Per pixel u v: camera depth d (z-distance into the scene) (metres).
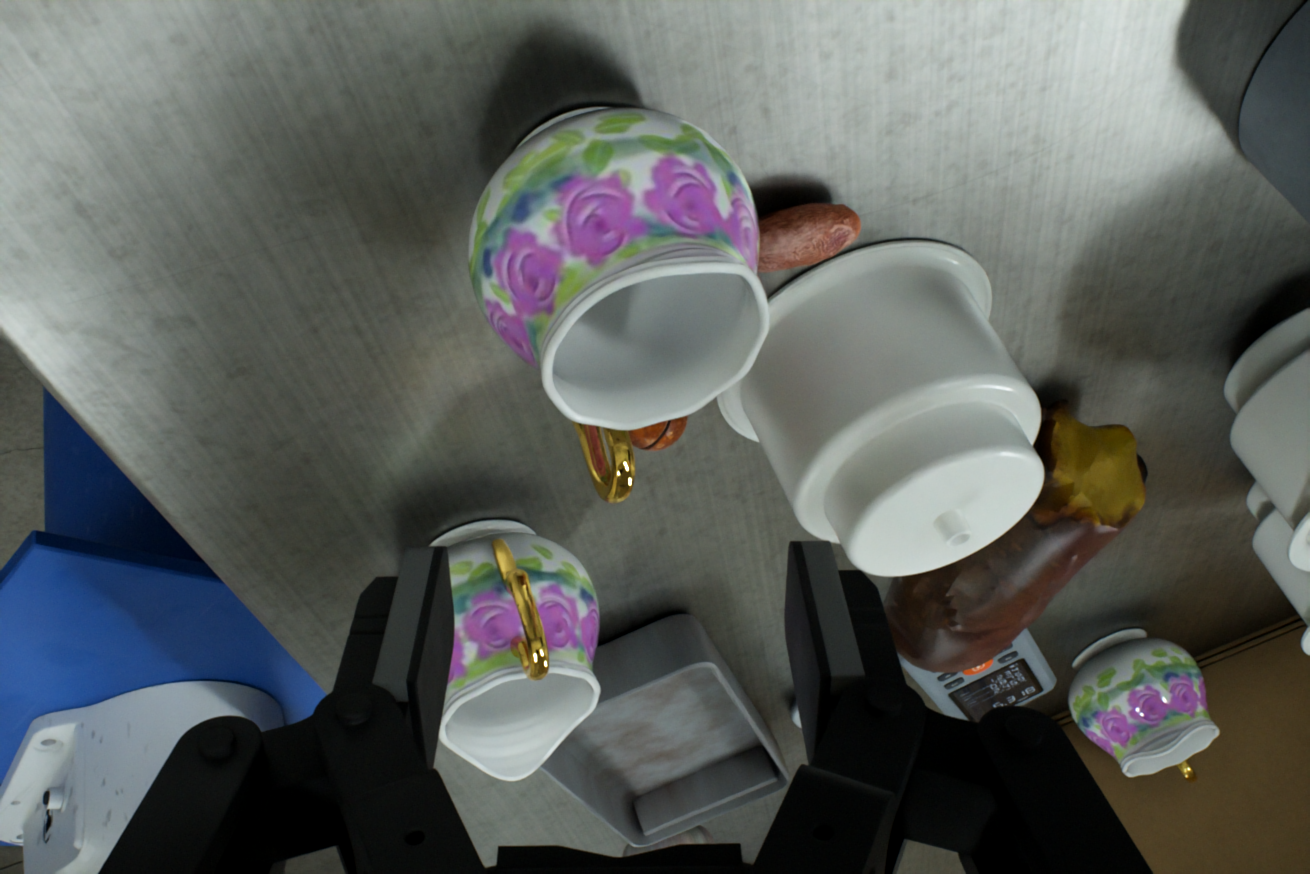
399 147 0.334
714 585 0.570
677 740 0.683
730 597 0.583
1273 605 0.806
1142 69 0.394
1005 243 0.441
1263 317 0.530
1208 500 0.655
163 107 0.305
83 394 0.369
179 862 0.156
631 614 0.568
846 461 0.407
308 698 0.855
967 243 0.435
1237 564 0.735
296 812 0.176
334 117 0.321
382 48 0.310
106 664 0.755
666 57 0.337
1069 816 0.160
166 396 0.379
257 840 0.176
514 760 0.475
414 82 0.320
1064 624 0.728
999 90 0.383
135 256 0.336
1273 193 0.464
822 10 0.340
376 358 0.393
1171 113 0.414
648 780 0.715
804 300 0.426
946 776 0.173
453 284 0.378
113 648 0.744
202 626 0.754
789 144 0.374
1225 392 0.544
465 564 0.447
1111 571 0.689
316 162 0.330
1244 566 0.740
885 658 0.194
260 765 0.174
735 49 0.342
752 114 0.361
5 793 0.818
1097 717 0.739
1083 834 0.157
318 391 0.397
